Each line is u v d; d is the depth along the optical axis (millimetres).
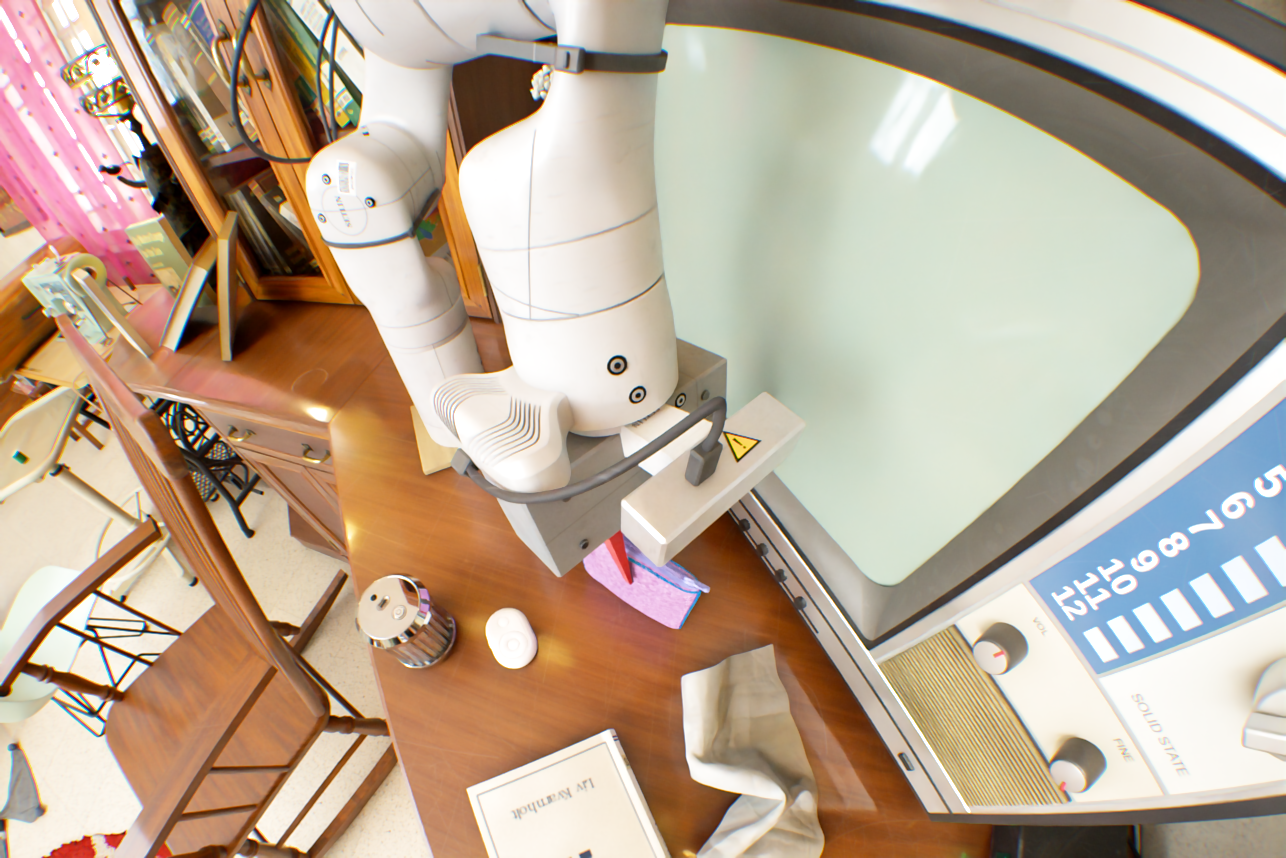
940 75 118
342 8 76
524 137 105
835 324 233
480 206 124
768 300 271
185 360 690
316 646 1287
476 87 405
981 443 191
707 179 267
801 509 353
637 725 389
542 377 174
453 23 84
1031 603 177
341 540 1231
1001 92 102
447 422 186
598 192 118
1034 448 168
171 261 681
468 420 176
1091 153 92
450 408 185
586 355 161
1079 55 71
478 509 499
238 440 756
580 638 427
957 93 119
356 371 628
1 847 879
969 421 191
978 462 197
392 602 356
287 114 421
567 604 444
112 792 1036
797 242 227
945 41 103
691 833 345
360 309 715
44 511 1607
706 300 336
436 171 306
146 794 688
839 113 165
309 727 799
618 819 327
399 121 272
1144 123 68
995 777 224
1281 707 73
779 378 300
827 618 352
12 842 905
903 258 178
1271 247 56
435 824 349
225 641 882
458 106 396
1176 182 72
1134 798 142
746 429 182
